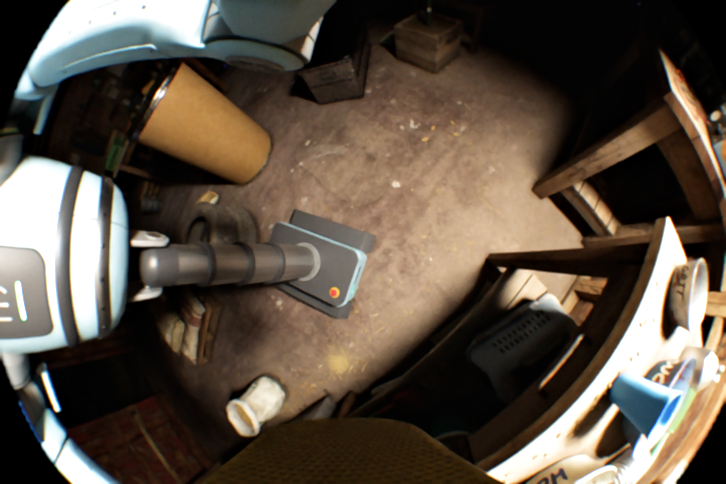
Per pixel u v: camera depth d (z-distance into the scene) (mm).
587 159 456
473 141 988
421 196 1034
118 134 927
